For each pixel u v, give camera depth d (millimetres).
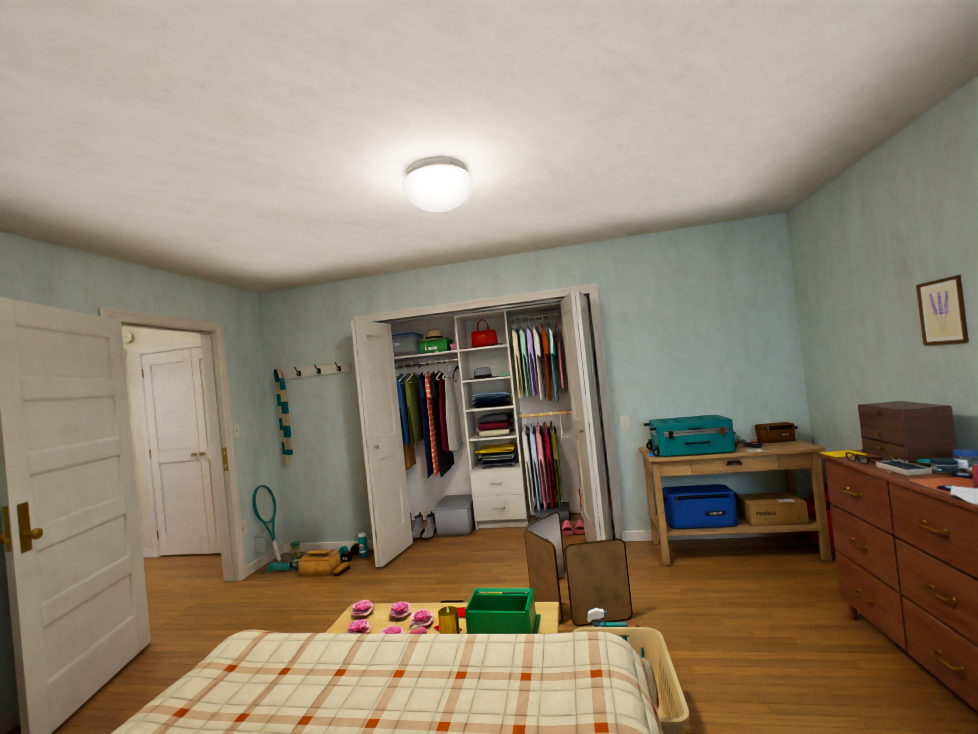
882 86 1826
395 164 2052
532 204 2718
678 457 3104
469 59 1425
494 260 3829
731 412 3494
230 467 3676
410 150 1942
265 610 3096
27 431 2127
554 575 2578
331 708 1231
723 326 3500
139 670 2534
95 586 2423
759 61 1585
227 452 3666
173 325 3281
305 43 1291
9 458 2013
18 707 2187
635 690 1192
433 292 3931
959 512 1543
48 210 2148
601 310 3669
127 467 2762
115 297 2883
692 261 3539
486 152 2028
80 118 1513
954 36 1559
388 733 1122
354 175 2116
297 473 4185
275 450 4226
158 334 4456
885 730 1653
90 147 1681
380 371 3871
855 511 2131
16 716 2173
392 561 3728
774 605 2524
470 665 1346
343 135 1776
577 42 1400
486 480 4250
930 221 2119
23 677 1980
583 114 1803
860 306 2679
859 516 2105
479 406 4469
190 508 4415
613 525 3759
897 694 1812
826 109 1961
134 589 2715
